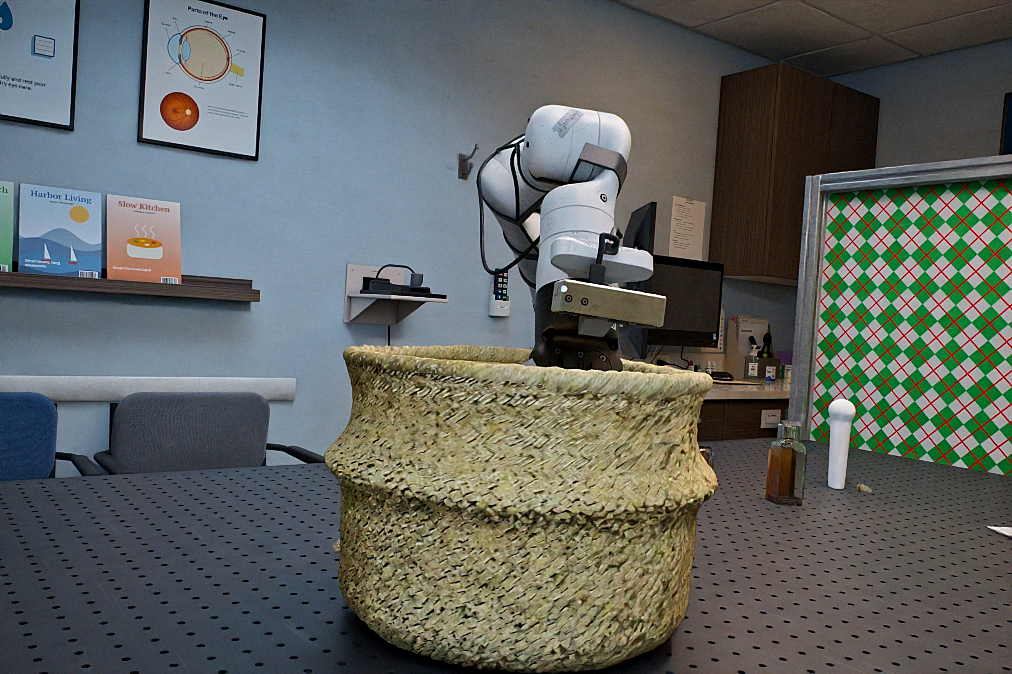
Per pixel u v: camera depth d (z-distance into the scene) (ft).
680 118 12.268
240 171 8.583
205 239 8.421
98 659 1.898
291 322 9.000
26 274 7.278
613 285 2.464
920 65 12.826
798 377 6.649
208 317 8.486
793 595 2.688
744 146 12.315
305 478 3.990
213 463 8.278
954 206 5.819
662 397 1.941
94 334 7.882
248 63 8.523
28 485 3.489
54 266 7.471
